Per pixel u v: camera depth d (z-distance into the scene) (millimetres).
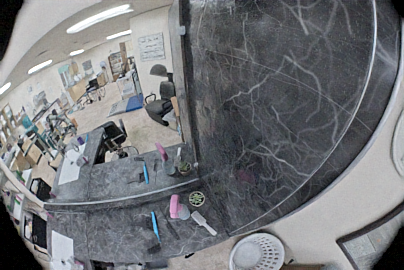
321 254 247
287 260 532
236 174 193
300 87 65
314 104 59
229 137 185
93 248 227
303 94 65
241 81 123
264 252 738
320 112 56
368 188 144
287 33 58
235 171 194
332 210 293
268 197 122
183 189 568
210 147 291
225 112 176
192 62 251
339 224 228
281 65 74
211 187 418
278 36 66
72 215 321
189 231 430
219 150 240
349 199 221
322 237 298
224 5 99
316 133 61
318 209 376
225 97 164
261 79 97
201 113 286
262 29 75
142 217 461
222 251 855
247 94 121
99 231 327
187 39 241
